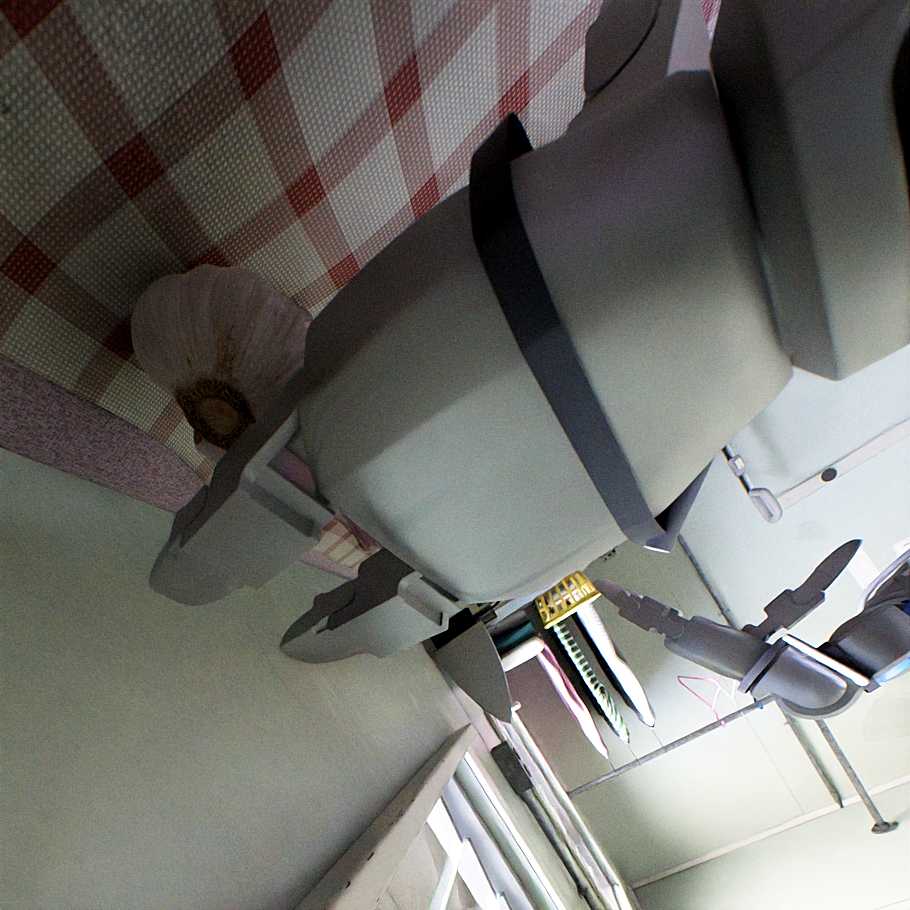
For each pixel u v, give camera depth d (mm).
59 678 205
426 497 116
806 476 1989
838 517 1987
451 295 85
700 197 73
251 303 135
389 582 167
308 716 389
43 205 119
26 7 93
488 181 79
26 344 145
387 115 142
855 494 1958
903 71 64
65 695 203
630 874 2505
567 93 166
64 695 203
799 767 2202
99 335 154
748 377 91
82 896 166
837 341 79
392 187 162
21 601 209
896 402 1870
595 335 85
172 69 111
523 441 102
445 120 152
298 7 113
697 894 2183
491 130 163
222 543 146
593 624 1841
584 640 2343
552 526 122
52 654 208
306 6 114
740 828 2319
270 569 155
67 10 96
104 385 169
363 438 105
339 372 98
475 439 103
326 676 468
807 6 61
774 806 2261
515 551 131
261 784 288
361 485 115
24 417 165
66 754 189
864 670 414
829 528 2002
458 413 98
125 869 185
